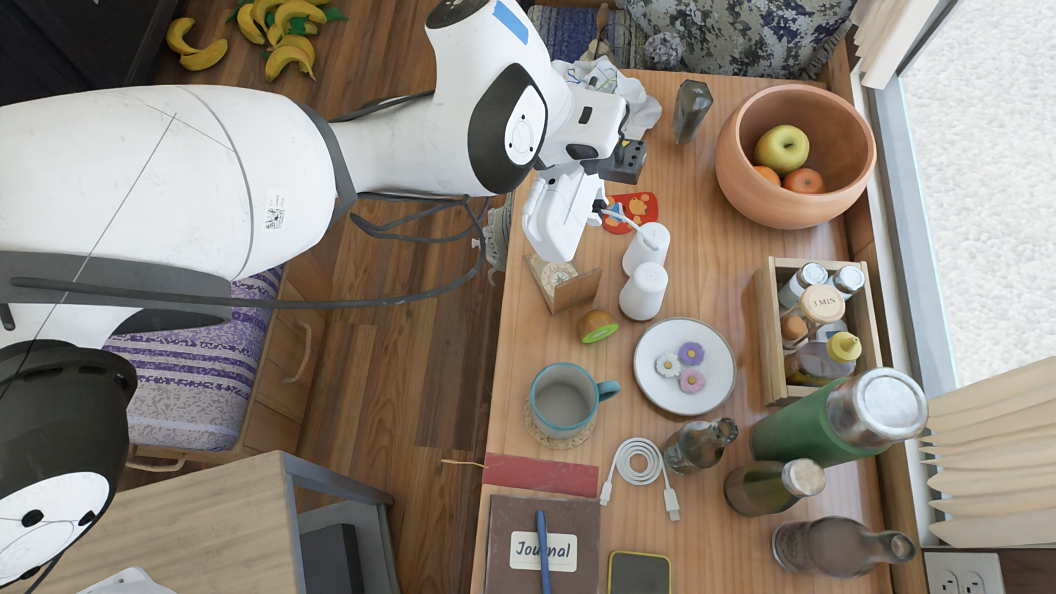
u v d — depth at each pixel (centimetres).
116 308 28.9
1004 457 54.2
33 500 24.5
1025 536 52.7
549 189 65.0
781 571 75.3
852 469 80.0
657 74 105.6
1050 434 51.6
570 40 139.3
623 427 82.2
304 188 33.9
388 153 53.9
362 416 156.9
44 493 24.8
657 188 96.7
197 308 29.9
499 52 51.1
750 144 96.6
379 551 130.7
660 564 74.7
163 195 27.7
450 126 49.7
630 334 87.3
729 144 85.7
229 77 200.1
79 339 28.0
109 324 29.3
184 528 76.5
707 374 84.4
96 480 27.1
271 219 32.4
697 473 79.9
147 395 111.4
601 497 78.2
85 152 25.9
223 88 33.0
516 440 81.6
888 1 81.0
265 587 73.9
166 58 203.3
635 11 136.3
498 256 140.7
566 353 86.3
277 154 32.4
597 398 73.5
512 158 51.0
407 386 159.9
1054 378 51.4
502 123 49.3
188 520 76.9
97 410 26.8
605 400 80.2
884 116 92.1
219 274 32.2
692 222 94.3
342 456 153.0
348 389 159.6
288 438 142.5
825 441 62.1
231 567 74.7
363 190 55.3
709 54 122.5
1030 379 53.1
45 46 149.5
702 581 74.9
